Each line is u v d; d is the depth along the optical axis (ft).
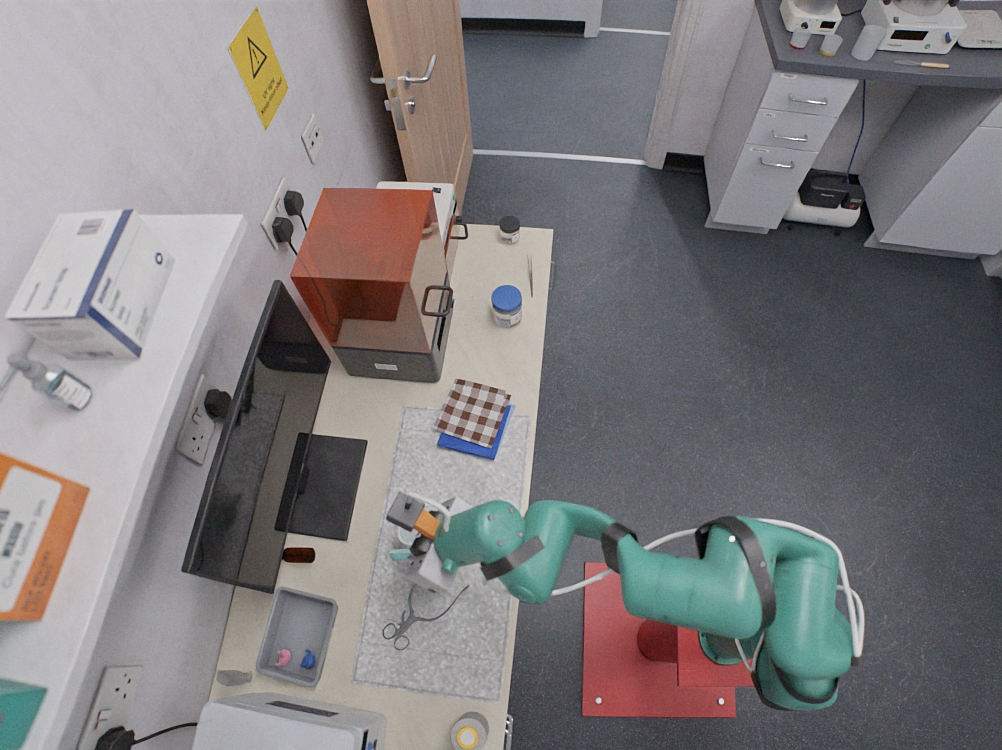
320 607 3.453
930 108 6.263
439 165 6.482
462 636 3.353
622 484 6.293
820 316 7.191
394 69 4.339
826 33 5.328
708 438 6.490
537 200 8.268
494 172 8.579
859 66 5.112
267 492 3.009
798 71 5.249
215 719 2.500
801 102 5.611
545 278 4.544
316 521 3.684
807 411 6.583
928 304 7.226
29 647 1.397
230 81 2.931
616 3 10.914
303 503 3.743
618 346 7.090
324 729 2.479
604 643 5.503
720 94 7.156
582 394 6.812
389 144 6.050
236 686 3.247
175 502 2.867
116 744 2.283
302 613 3.438
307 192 4.167
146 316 1.847
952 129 5.872
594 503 6.211
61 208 1.944
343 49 4.426
